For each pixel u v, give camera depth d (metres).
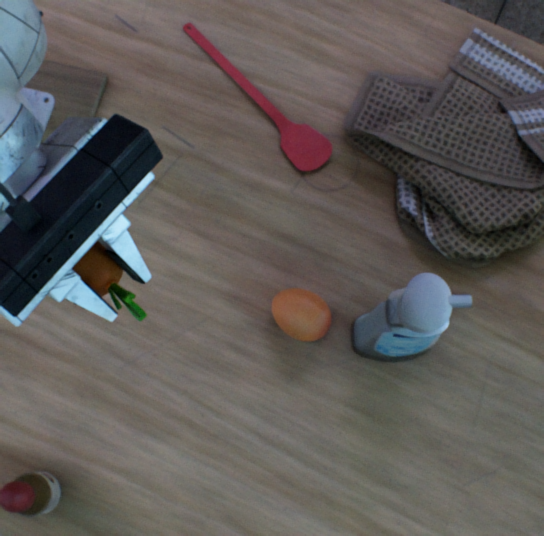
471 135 0.699
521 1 1.745
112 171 0.404
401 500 0.650
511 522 0.644
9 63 0.423
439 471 0.655
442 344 0.683
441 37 0.759
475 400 0.671
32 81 0.734
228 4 0.768
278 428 0.665
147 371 0.677
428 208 0.709
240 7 0.767
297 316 0.645
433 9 0.767
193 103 0.741
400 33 0.760
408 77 0.739
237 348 0.682
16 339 0.684
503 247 0.686
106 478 0.654
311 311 0.645
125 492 0.651
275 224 0.710
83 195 0.398
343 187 0.719
